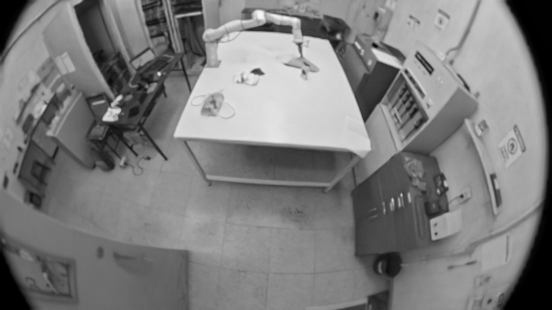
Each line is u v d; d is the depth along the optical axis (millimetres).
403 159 1044
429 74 774
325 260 1473
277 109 1177
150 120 2236
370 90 1414
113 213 1515
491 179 386
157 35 2063
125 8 1934
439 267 730
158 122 2220
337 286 1326
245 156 2019
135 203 1624
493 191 355
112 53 1526
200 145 2062
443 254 727
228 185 1832
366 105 1582
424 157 1066
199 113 1131
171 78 2745
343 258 1478
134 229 1473
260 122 1112
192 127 1069
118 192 1657
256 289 1316
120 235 1403
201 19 2401
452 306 363
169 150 2003
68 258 239
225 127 1079
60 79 1668
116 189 1672
